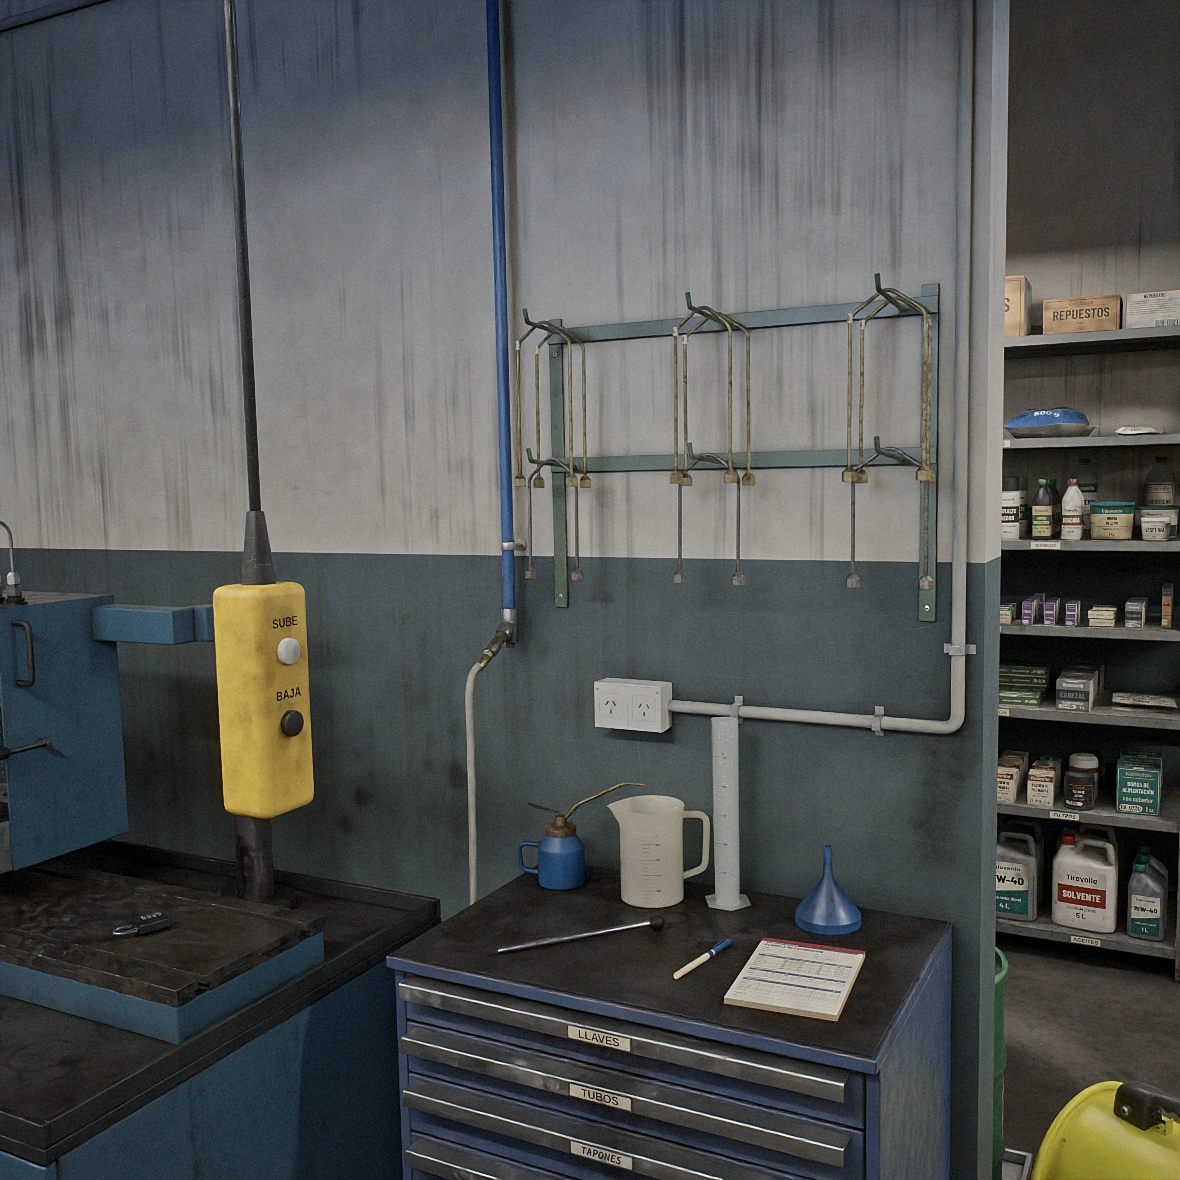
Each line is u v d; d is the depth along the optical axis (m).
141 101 2.399
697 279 1.878
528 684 2.104
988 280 1.674
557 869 1.940
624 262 1.934
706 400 1.892
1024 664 3.988
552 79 1.962
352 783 2.319
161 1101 1.508
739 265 1.843
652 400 1.936
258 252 2.295
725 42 1.818
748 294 1.841
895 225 1.727
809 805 1.879
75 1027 1.661
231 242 2.325
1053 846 4.157
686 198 1.873
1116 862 3.749
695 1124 1.469
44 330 2.602
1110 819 3.628
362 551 2.250
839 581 1.819
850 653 1.823
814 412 1.811
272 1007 1.686
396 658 2.237
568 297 1.989
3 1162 1.396
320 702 2.337
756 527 1.874
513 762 2.136
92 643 2.039
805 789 1.880
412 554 2.195
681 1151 1.521
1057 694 3.691
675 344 1.787
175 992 1.591
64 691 1.991
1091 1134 2.134
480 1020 1.652
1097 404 3.948
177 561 2.483
